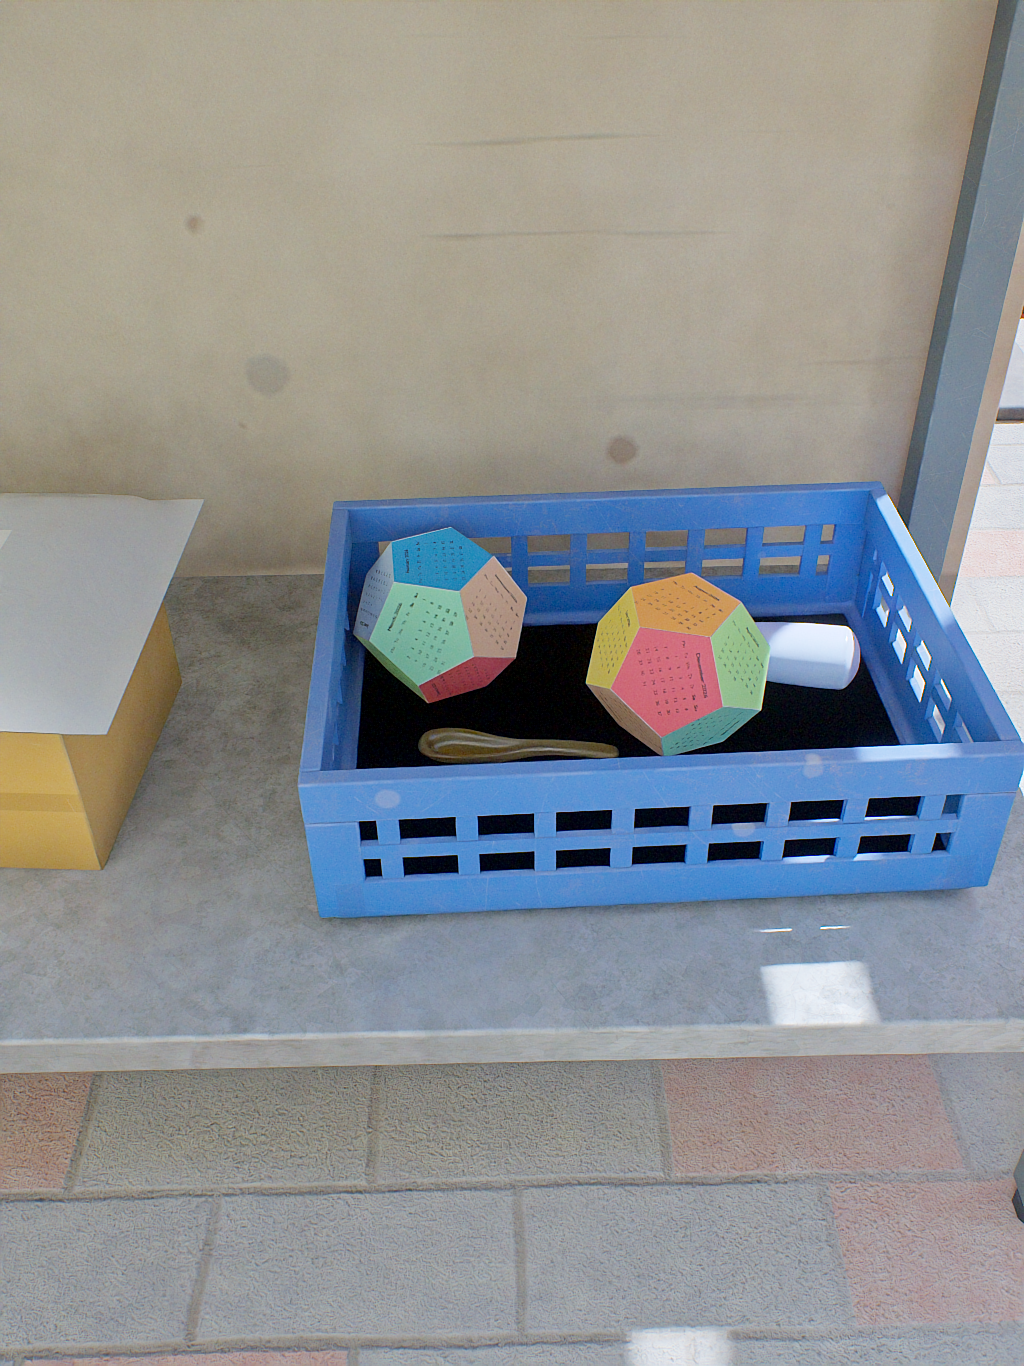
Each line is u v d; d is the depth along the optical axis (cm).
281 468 104.9
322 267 94.5
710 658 79.7
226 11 83.8
